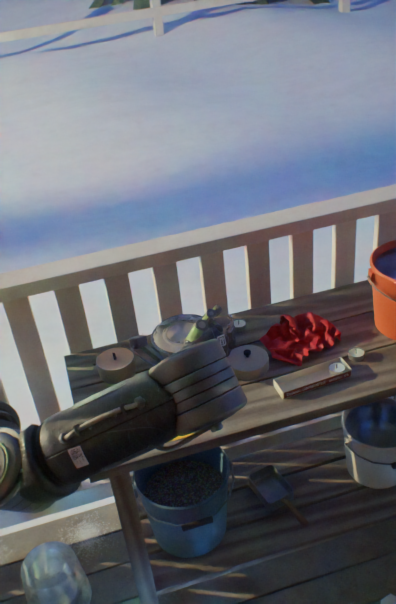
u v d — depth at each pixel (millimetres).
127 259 1693
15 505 797
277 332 1712
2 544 2168
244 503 1942
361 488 1960
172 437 771
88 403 784
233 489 1988
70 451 766
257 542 1834
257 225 1772
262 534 1853
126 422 754
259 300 1910
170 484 1828
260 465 2049
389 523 2100
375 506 1893
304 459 2053
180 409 745
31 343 1771
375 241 1927
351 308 1797
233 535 1859
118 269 1698
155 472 1877
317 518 1878
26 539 2175
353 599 1911
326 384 1566
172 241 1744
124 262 1692
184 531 1682
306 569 1999
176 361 742
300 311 1807
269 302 1924
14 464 783
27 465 770
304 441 2111
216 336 1169
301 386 1541
